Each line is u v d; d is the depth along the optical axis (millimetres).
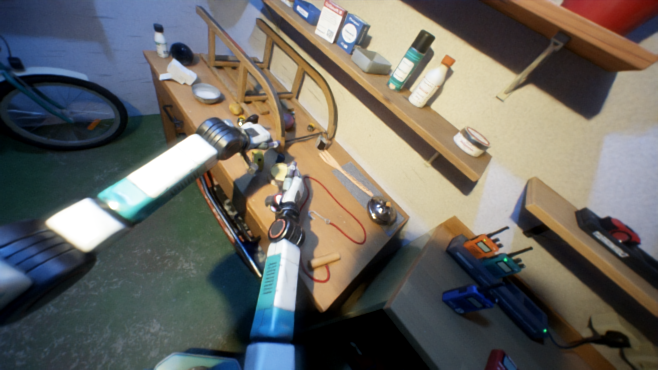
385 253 1122
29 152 1216
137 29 1292
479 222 755
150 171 359
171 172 370
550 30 415
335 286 608
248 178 725
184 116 840
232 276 1219
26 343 815
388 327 865
